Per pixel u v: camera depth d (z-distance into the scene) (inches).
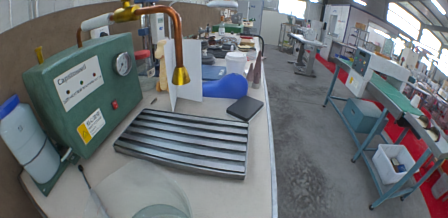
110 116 13.89
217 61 36.18
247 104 20.08
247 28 116.49
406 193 27.68
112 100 13.98
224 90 21.79
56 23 10.18
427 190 28.73
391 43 212.63
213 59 33.85
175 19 8.58
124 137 13.47
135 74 17.42
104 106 12.86
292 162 51.26
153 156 13.04
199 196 10.56
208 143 13.99
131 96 17.30
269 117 19.28
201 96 20.59
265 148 15.02
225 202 10.33
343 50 244.23
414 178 36.94
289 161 51.63
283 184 44.06
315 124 69.78
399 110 29.55
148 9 8.22
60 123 8.05
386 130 67.48
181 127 16.62
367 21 199.08
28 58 7.30
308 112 77.98
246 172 12.66
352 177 44.32
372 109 53.72
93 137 11.49
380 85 43.85
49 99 6.66
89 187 8.74
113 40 12.38
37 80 5.81
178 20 8.70
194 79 19.46
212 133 16.23
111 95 13.73
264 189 11.35
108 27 20.85
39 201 5.45
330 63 178.38
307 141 60.12
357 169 47.04
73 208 6.93
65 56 7.66
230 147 13.78
